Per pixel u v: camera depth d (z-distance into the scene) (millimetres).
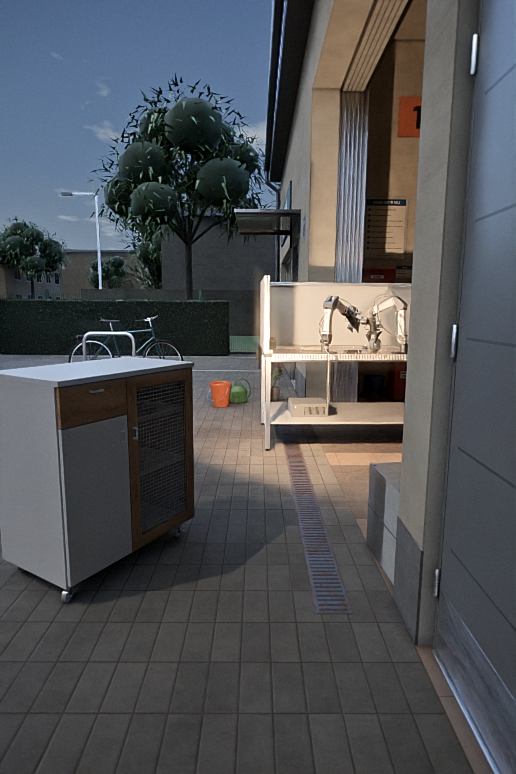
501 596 1183
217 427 4627
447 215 1418
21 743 1264
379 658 1581
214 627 1729
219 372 8583
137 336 11429
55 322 11364
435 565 1597
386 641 1663
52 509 1794
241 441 4146
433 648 1630
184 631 1707
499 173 1205
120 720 1337
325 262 5205
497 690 1197
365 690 1448
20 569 2067
